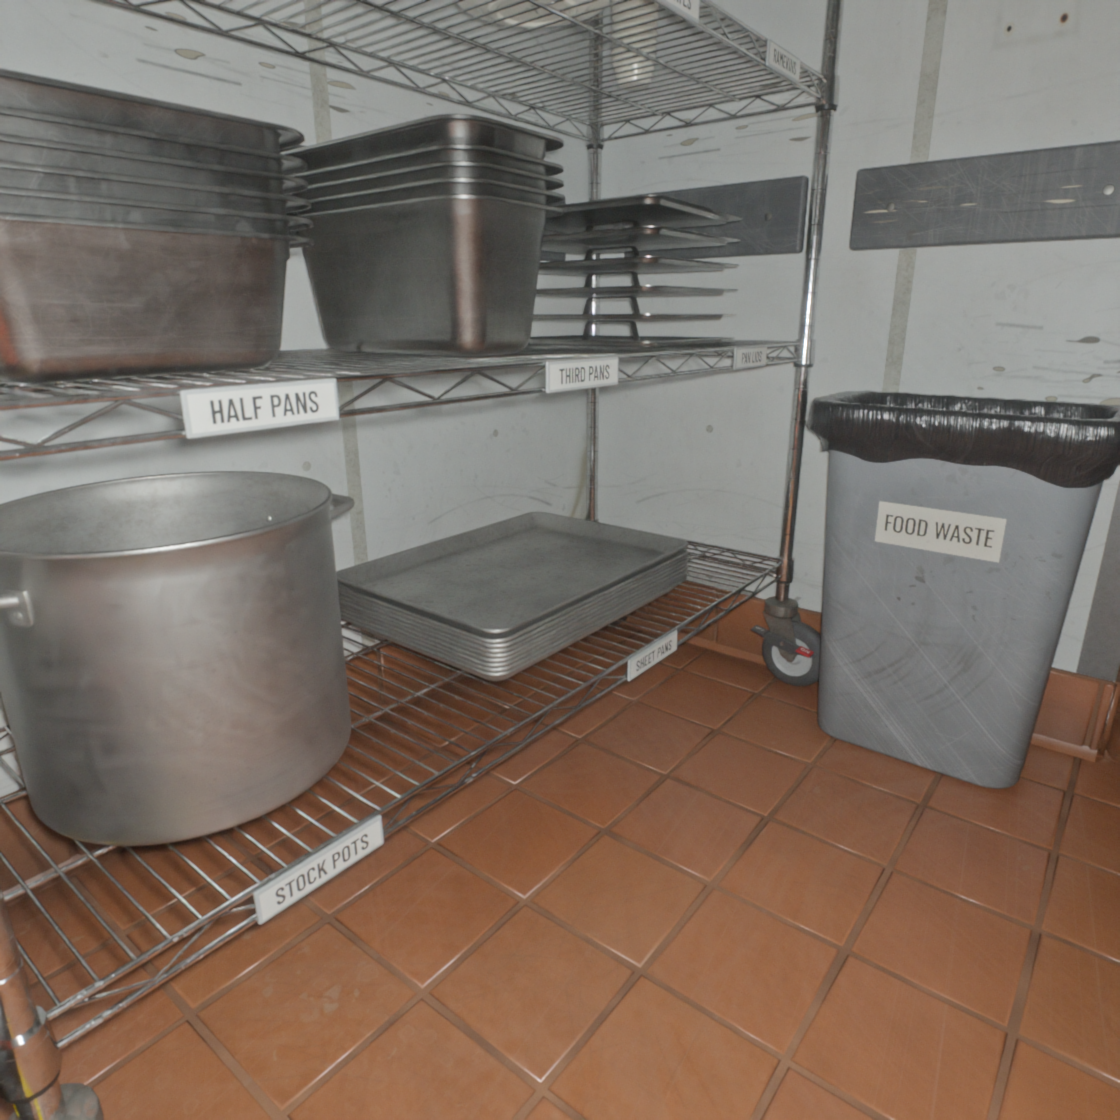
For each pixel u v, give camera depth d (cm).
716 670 145.4
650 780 111.2
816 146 113.8
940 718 109.2
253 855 96.0
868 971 78.3
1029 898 88.0
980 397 111.6
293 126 98.7
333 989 76.6
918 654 108.6
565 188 142.7
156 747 59.0
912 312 117.7
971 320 112.9
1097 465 88.4
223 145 51.3
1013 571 97.6
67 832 61.9
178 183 49.4
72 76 78.8
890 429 100.6
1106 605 110.7
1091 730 115.2
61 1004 47.6
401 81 110.2
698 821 102.0
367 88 106.1
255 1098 65.9
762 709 130.9
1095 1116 63.7
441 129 69.6
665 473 153.4
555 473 156.8
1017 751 105.4
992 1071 67.7
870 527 107.7
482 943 82.3
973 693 105.3
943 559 102.7
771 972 78.4
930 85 108.6
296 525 63.0
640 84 113.2
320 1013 73.9
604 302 152.6
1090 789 108.2
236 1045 70.6
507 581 107.3
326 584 68.8
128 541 79.2
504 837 99.0
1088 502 92.0
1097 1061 68.5
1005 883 90.4
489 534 126.7
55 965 79.3
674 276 141.6
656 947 81.8
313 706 67.8
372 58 105.8
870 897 88.7
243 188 54.5
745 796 107.3
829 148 113.4
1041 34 99.6
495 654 85.9
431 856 95.5
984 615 101.4
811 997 75.5
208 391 47.1
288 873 59.2
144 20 83.0
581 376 76.8
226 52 90.4
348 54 102.9
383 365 66.0
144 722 58.1
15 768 87.0
